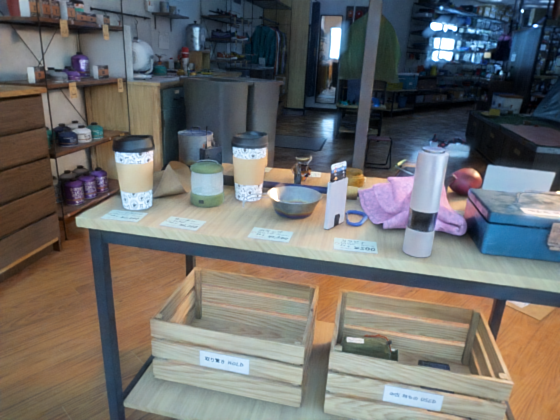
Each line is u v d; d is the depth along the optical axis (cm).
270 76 631.3
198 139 118.0
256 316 136.3
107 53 285.9
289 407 107.8
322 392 113.1
